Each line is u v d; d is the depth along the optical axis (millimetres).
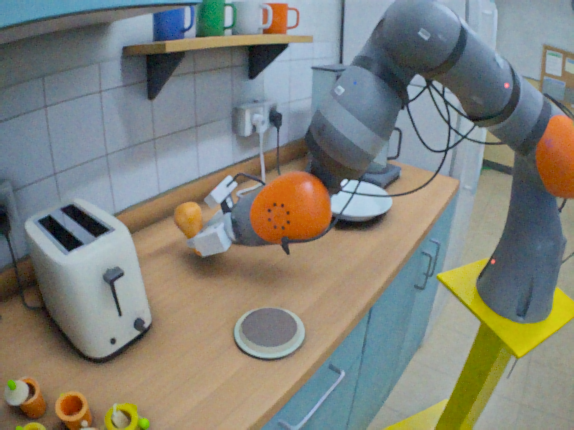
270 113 1238
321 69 1207
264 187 733
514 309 740
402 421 1406
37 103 654
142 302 617
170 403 512
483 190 3707
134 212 946
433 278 1420
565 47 3192
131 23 792
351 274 831
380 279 814
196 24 840
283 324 659
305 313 716
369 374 996
